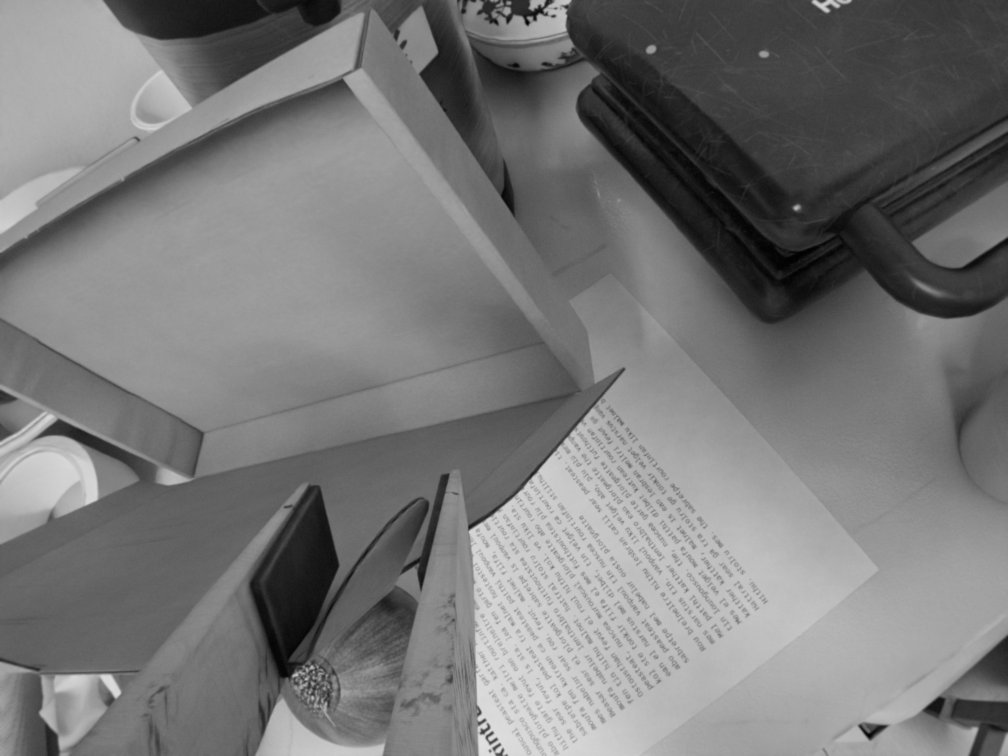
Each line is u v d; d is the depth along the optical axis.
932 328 0.335
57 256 0.239
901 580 0.291
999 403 0.259
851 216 0.267
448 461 0.216
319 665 0.254
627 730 0.291
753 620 0.299
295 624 0.103
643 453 0.342
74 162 0.493
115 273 0.249
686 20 0.311
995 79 0.263
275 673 0.098
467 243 0.237
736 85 0.288
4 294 0.259
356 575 0.098
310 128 0.191
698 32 0.306
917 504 0.303
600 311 0.380
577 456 0.349
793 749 0.274
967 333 0.330
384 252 0.241
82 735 0.279
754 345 0.353
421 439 0.272
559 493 0.343
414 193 0.215
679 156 0.351
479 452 0.215
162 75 0.445
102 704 0.290
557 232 0.409
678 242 0.388
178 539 0.225
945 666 0.516
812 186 0.260
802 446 0.326
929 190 0.317
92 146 0.491
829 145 0.265
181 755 0.069
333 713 0.252
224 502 0.267
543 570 0.329
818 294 0.325
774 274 0.315
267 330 0.285
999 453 0.266
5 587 0.229
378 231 0.231
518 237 0.224
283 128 0.191
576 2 0.338
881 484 0.311
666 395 0.352
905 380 0.328
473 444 0.231
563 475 0.346
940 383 0.323
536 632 0.317
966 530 0.293
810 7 0.300
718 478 0.329
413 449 0.256
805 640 0.291
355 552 0.150
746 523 0.317
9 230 0.219
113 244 0.234
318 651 0.098
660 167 0.363
